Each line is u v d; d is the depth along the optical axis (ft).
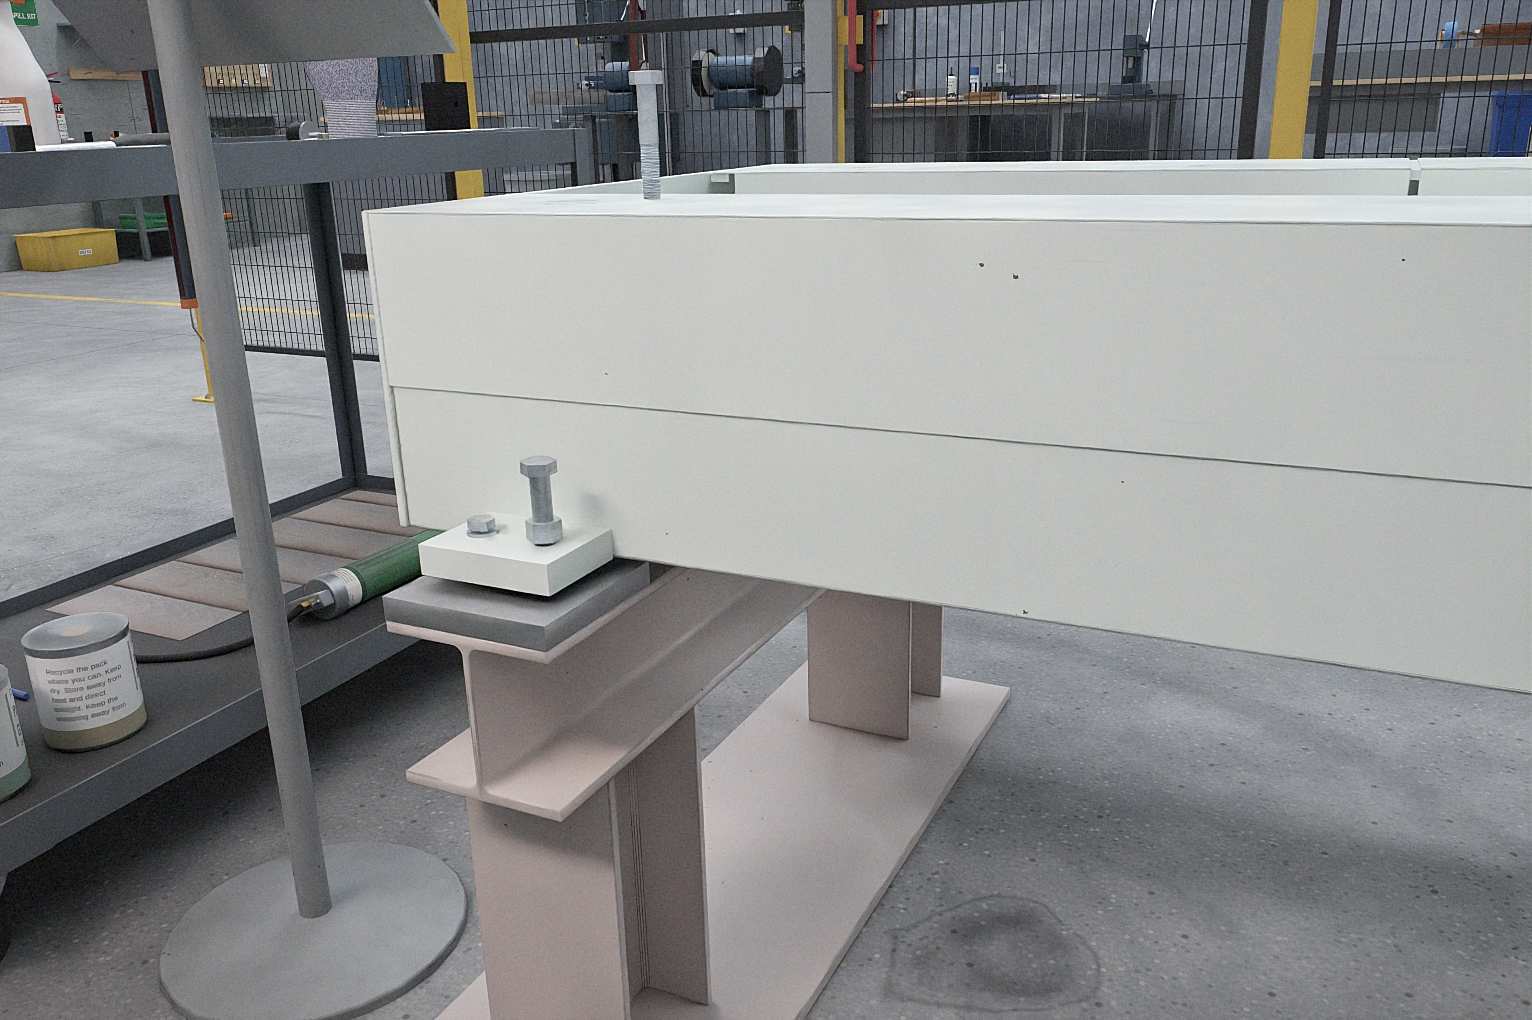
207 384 13.121
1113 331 2.461
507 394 3.185
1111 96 23.651
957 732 5.603
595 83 27.611
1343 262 2.244
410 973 4.134
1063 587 2.672
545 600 3.015
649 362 2.965
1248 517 2.456
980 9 26.610
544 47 31.587
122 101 27.477
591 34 10.215
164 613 5.994
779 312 2.774
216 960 4.192
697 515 3.041
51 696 4.610
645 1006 3.936
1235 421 2.408
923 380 2.669
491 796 3.106
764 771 5.317
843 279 2.683
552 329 3.063
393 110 22.936
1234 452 2.426
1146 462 2.514
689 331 2.892
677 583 3.911
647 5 19.623
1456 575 2.319
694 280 2.846
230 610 6.009
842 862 4.660
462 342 3.201
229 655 5.507
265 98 30.950
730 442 2.938
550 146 6.296
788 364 2.802
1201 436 2.445
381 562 6.098
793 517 2.921
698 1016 3.886
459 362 3.225
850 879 4.555
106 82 27.084
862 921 4.353
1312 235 2.254
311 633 5.720
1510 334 2.161
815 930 4.278
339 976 4.100
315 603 5.726
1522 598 2.280
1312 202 2.628
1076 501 2.603
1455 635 2.350
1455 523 2.294
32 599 6.126
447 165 5.621
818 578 2.940
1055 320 2.506
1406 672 2.409
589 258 2.955
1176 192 4.080
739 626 4.068
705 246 2.808
